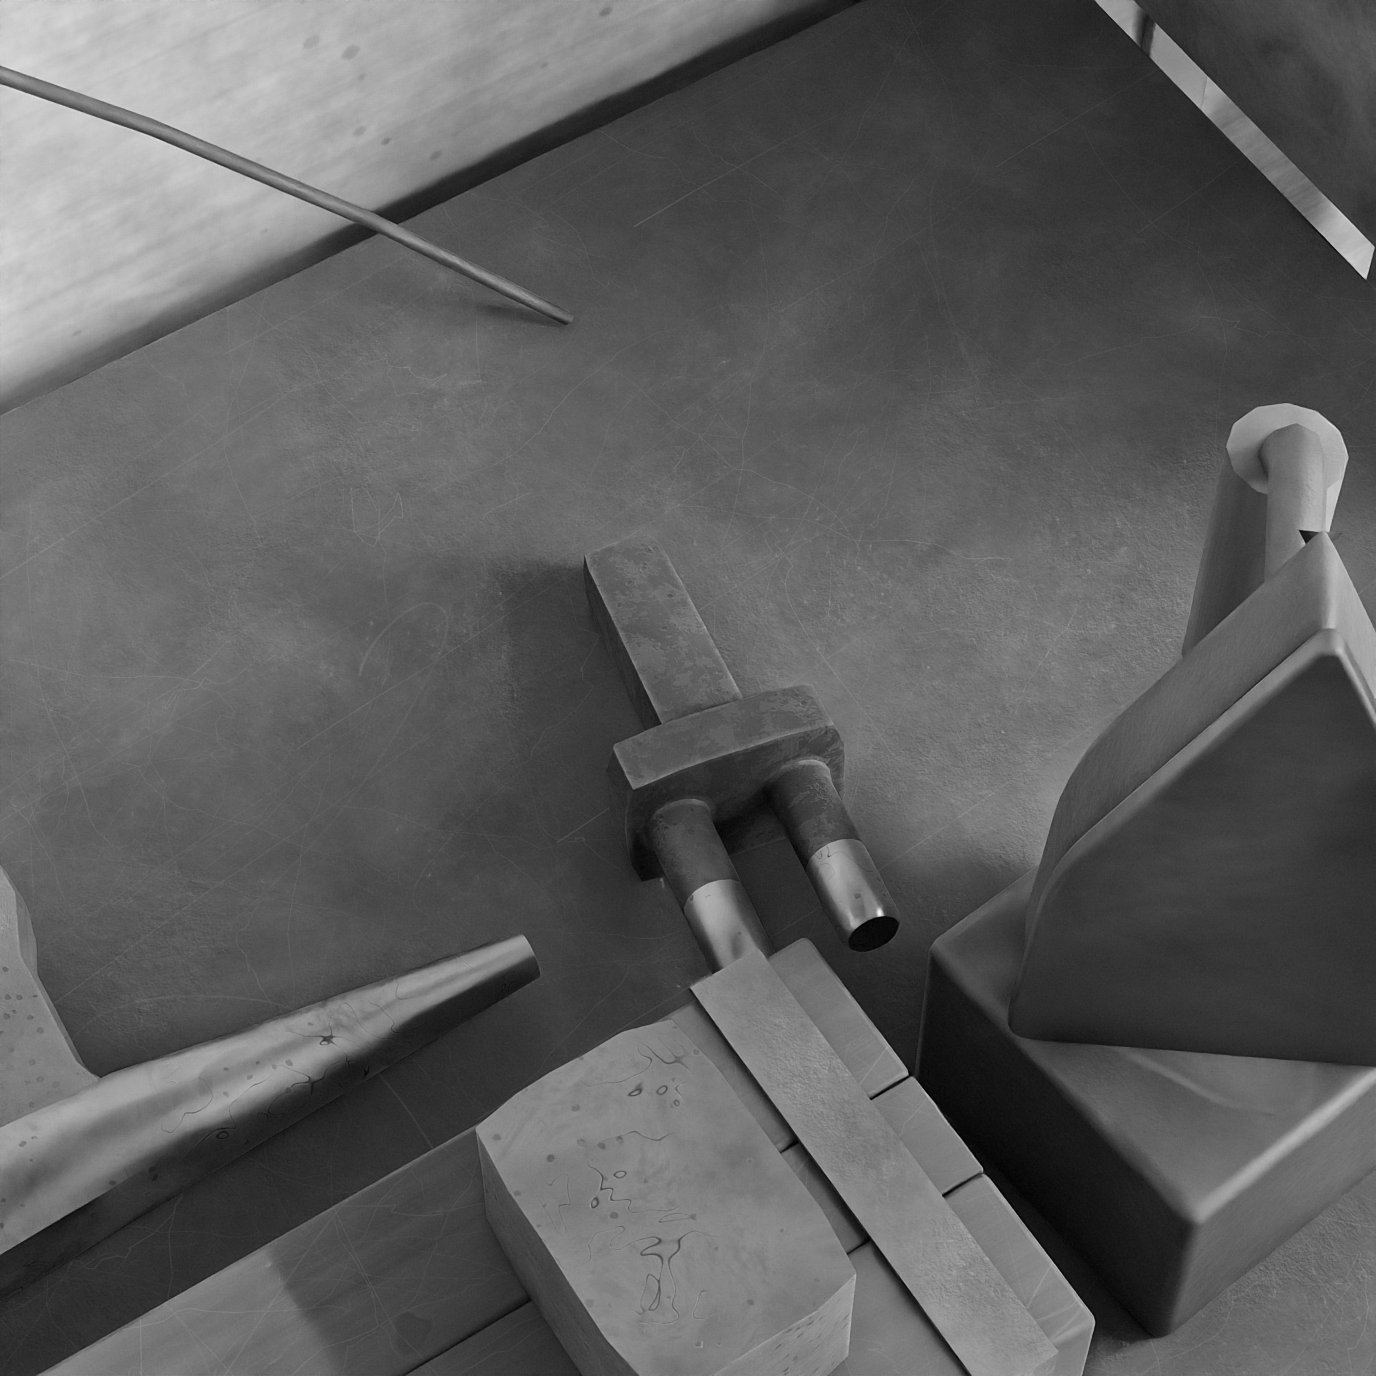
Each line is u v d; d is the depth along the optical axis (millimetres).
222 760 894
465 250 987
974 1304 719
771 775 858
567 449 949
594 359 966
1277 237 989
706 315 974
